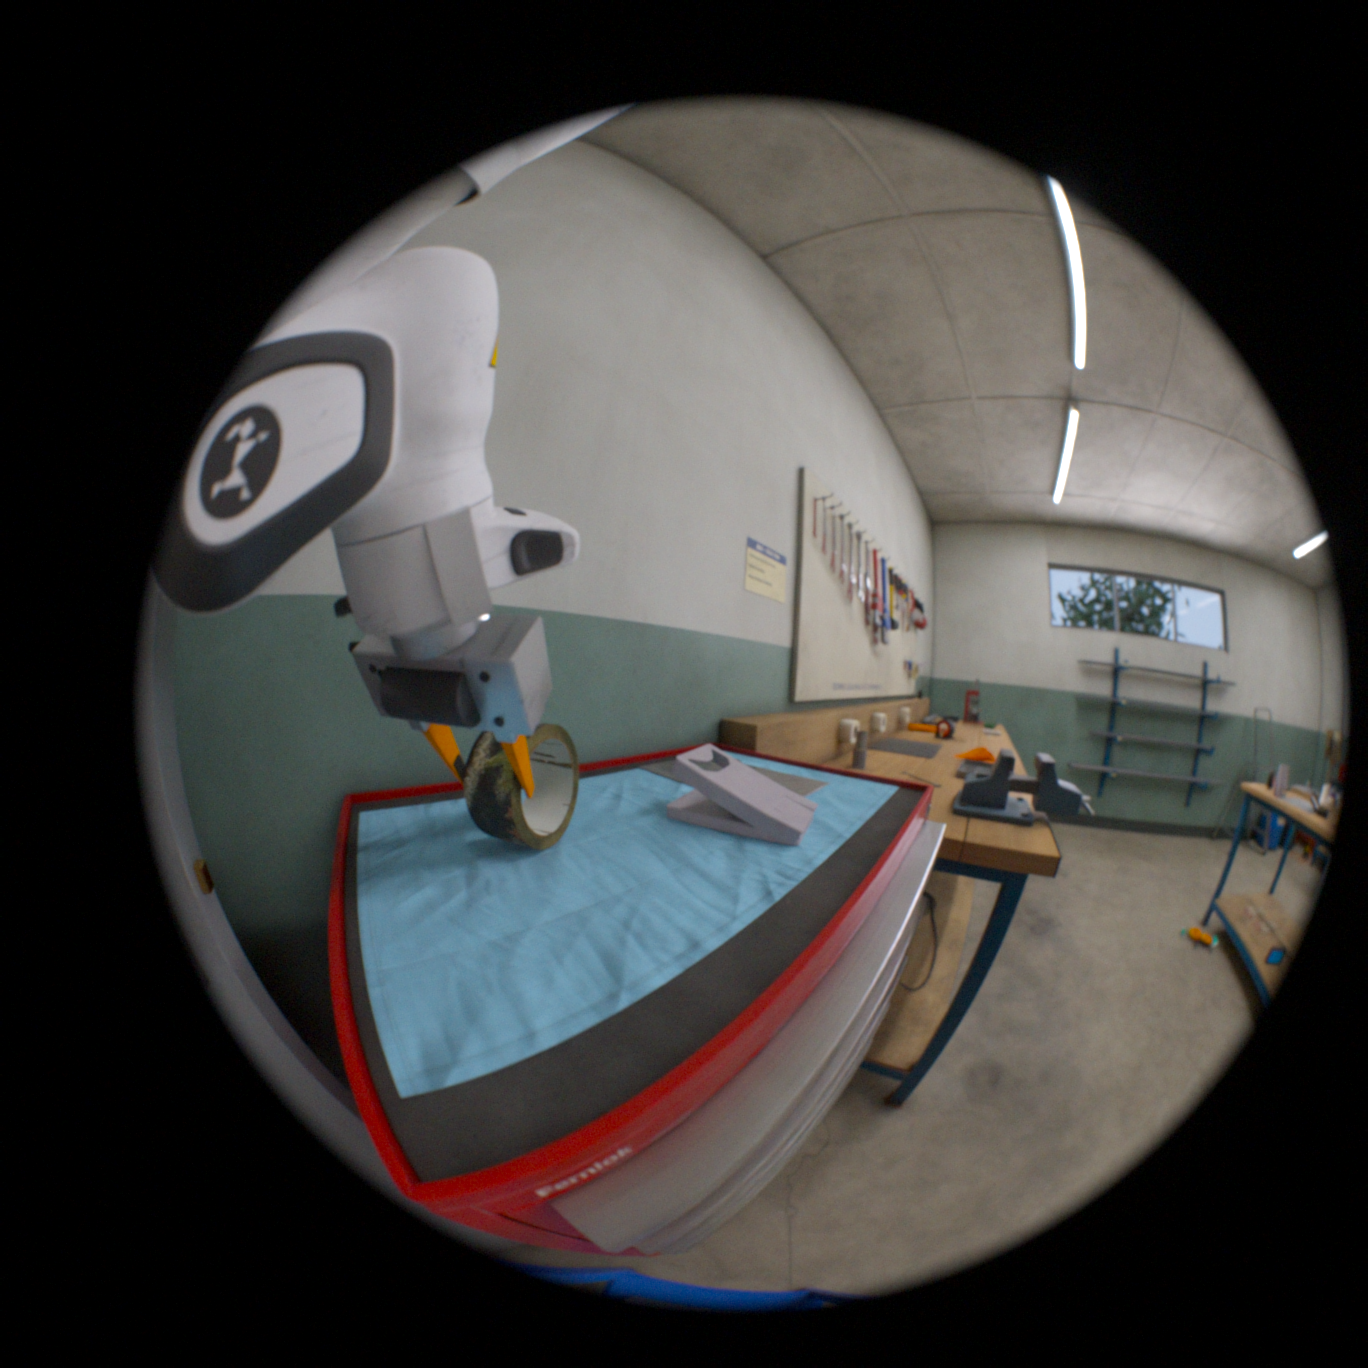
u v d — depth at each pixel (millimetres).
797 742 901
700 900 245
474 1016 102
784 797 398
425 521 99
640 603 609
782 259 687
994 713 2874
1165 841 1595
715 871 288
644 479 571
